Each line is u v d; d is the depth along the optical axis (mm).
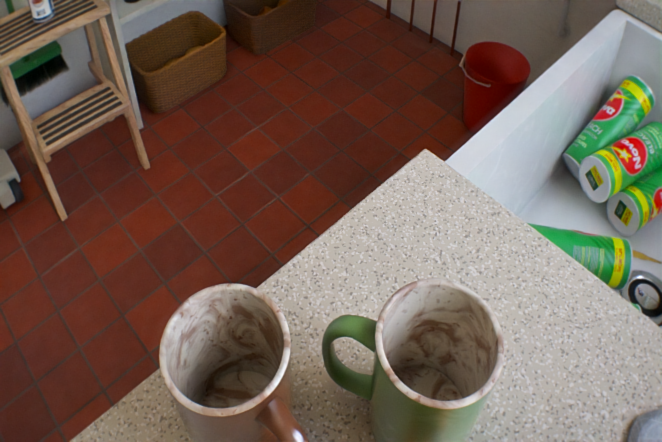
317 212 1778
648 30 847
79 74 2064
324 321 454
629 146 814
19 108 1535
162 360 320
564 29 1918
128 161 1923
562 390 413
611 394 409
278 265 1645
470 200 540
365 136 2009
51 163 1919
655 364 423
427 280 358
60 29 1527
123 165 1910
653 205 818
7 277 1598
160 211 1776
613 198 844
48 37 1509
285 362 321
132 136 1848
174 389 309
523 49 2111
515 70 1983
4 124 1913
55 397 1361
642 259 817
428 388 408
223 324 376
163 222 1746
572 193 908
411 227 518
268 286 475
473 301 352
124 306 1546
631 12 869
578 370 423
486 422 398
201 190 1835
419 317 380
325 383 419
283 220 1755
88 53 2050
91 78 2113
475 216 527
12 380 1383
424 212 529
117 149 1963
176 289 1587
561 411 402
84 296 1564
